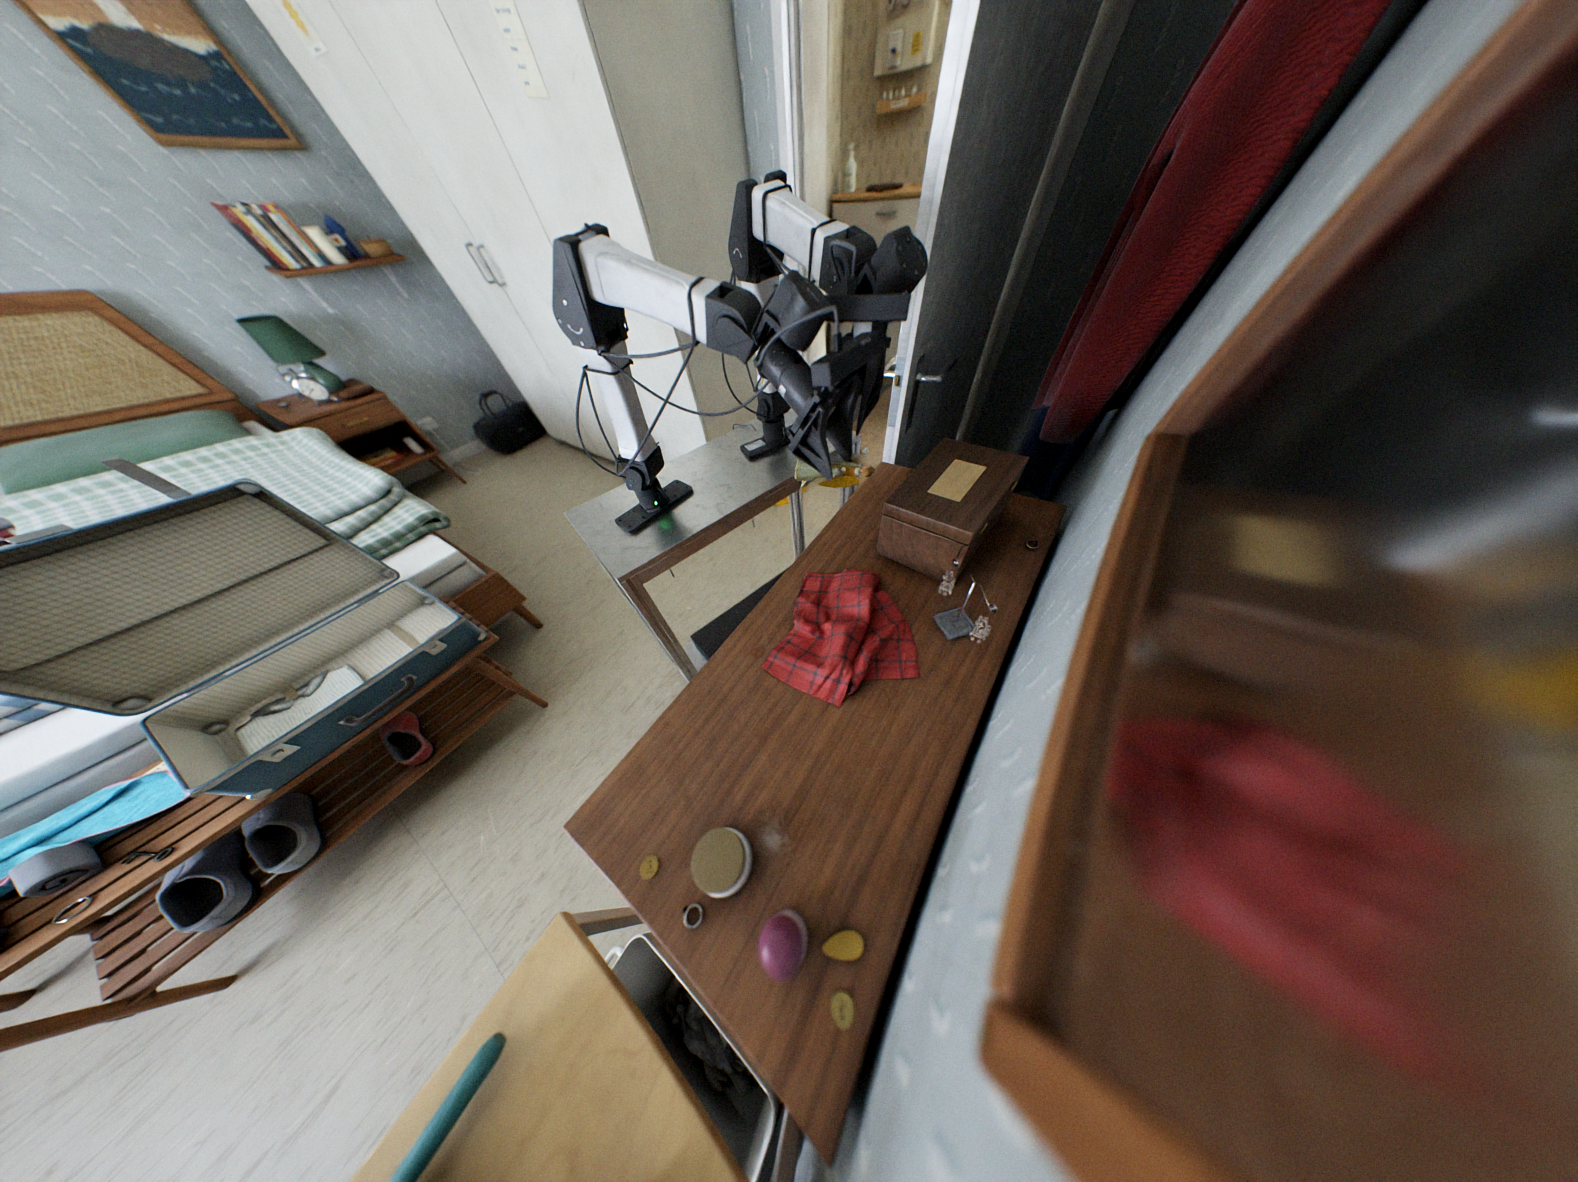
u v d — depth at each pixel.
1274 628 0.141
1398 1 0.777
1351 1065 0.084
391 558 1.452
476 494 2.674
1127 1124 0.101
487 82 1.335
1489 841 0.081
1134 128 1.072
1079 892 0.169
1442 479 0.123
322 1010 1.146
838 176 2.637
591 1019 0.463
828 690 0.602
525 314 2.037
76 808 1.078
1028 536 0.768
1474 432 0.124
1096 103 1.078
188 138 1.978
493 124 1.416
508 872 1.265
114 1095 1.133
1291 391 0.222
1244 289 0.506
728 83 1.395
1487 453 0.118
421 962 1.167
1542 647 0.088
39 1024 1.008
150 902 1.211
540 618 1.918
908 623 0.670
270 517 1.148
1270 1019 0.096
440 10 1.291
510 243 1.747
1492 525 0.106
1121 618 0.259
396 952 1.190
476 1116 0.439
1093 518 0.576
